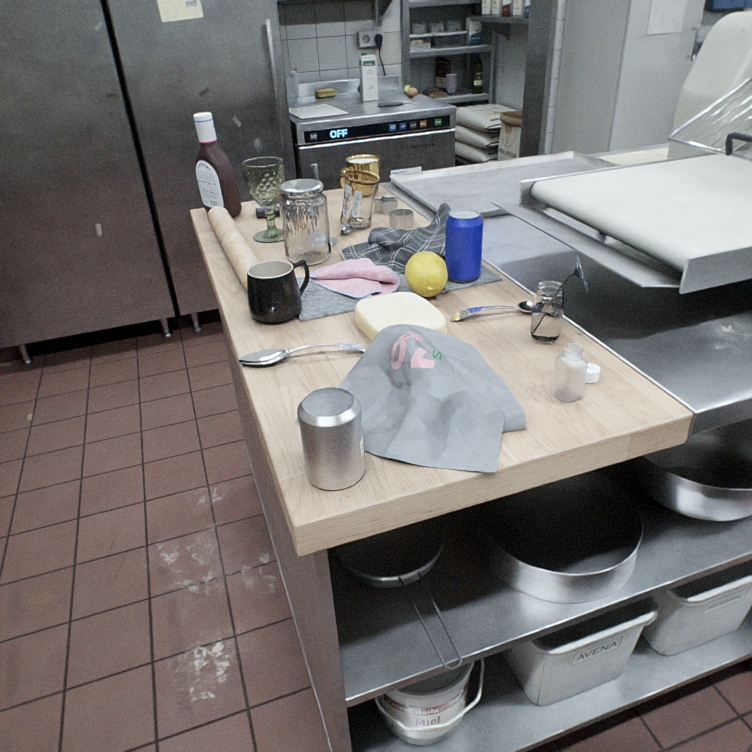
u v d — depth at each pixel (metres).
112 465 2.168
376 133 2.712
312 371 0.914
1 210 2.380
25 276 2.523
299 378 0.899
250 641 1.558
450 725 1.159
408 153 2.807
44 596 1.704
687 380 0.851
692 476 1.267
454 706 1.127
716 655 1.301
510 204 1.216
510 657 1.281
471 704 1.121
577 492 1.223
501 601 1.035
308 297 1.122
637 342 0.944
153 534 1.882
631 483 1.260
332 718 0.991
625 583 1.055
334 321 1.047
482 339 0.973
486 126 4.491
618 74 3.188
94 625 1.618
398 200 1.611
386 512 0.691
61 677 1.498
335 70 3.220
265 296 1.012
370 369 0.844
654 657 1.303
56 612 1.658
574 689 1.224
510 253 1.269
